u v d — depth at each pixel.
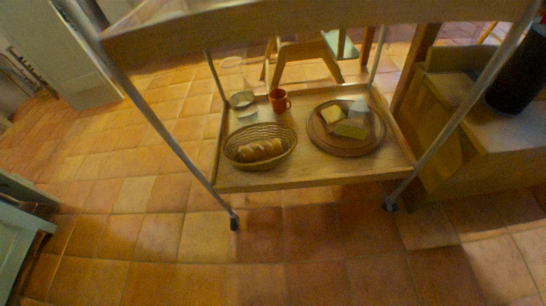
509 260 0.574
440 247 0.659
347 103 0.725
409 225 0.724
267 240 0.781
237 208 0.882
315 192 0.873
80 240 0.883
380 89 1.217
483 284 0.555
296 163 0.624
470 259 0.609
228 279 0.712
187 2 0.378
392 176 0.547
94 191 1.061
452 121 0.372
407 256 0.665
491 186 0.590
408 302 0.578
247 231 0.814
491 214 0.680
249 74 1.524
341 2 0.211
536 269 0.532
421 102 0.606
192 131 1.230
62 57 1.244
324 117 0.686
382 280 0.633
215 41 0.248
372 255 0.690
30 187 0.862
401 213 0.757
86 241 0.876
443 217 0.715
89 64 1.320
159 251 0.809
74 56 1.254
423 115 0.605
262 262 0.735
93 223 0.933
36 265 0.823
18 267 0.710
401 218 0.745
